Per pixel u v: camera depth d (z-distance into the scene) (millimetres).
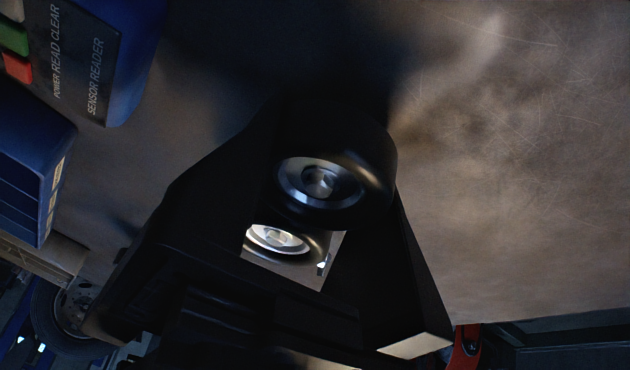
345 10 116
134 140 218
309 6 118
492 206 185
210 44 142
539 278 240
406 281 122
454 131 149
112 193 301
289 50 136
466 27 109
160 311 86
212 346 68
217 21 131
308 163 134
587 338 2474
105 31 108
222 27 133
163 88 171
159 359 65
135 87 144
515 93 125
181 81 164
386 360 99
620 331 2300
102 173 272
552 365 2939
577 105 119
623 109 114
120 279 74
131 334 118
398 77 134
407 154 169
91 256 560
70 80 134
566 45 102
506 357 2812
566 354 2890
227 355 75
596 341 2405
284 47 135
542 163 149
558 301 266
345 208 147
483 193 178
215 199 79
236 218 80
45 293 2702
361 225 146
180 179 76
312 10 119
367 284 137
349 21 119
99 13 105
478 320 345
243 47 140
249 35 134
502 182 167
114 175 269
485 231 207
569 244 195
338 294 148
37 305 2633
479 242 219
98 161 256
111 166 257
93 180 289
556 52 106
